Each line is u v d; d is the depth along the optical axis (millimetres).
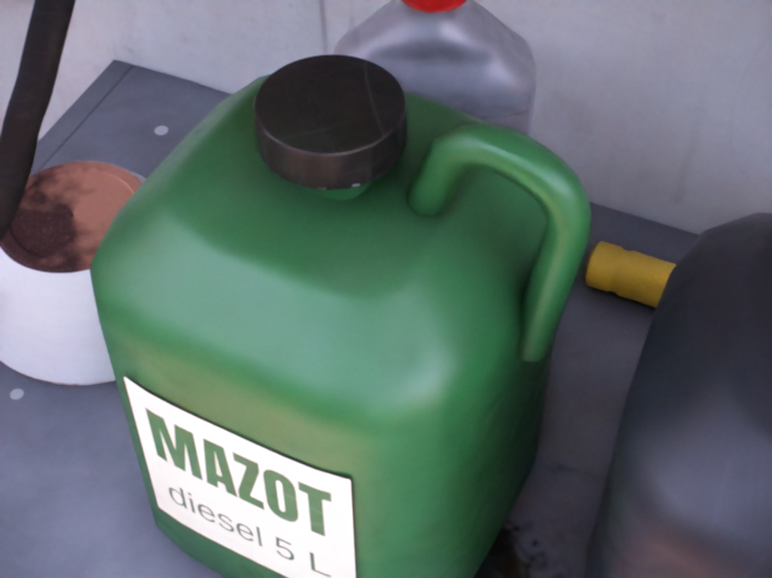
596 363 774
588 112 815
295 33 874
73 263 732
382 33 690
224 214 527
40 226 753
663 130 800
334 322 504
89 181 778
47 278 730
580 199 486
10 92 1058
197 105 930
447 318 514
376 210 525
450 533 594
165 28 925
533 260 551
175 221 529
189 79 953
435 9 668
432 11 669
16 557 689
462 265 523
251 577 650
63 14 547
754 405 465
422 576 605
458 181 512
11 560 688
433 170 504
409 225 522
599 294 810
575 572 681
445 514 575
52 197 769
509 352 545
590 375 768
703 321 508
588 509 707
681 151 806
